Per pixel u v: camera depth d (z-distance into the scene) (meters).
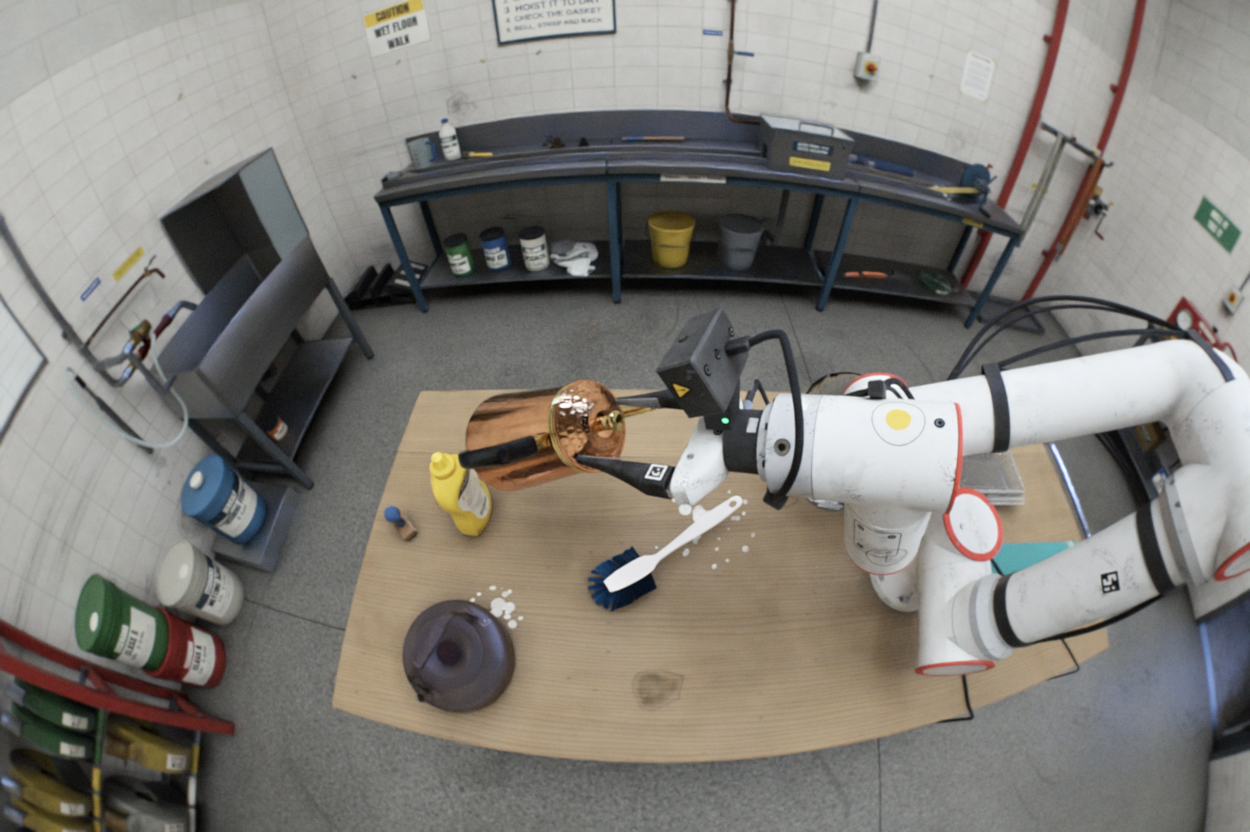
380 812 0.913
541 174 1.713
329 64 1.444
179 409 1.195
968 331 2.226
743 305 2.326
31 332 0.448
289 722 1.060
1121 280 1.595
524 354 2.135
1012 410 0.284
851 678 0.544
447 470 0.599
